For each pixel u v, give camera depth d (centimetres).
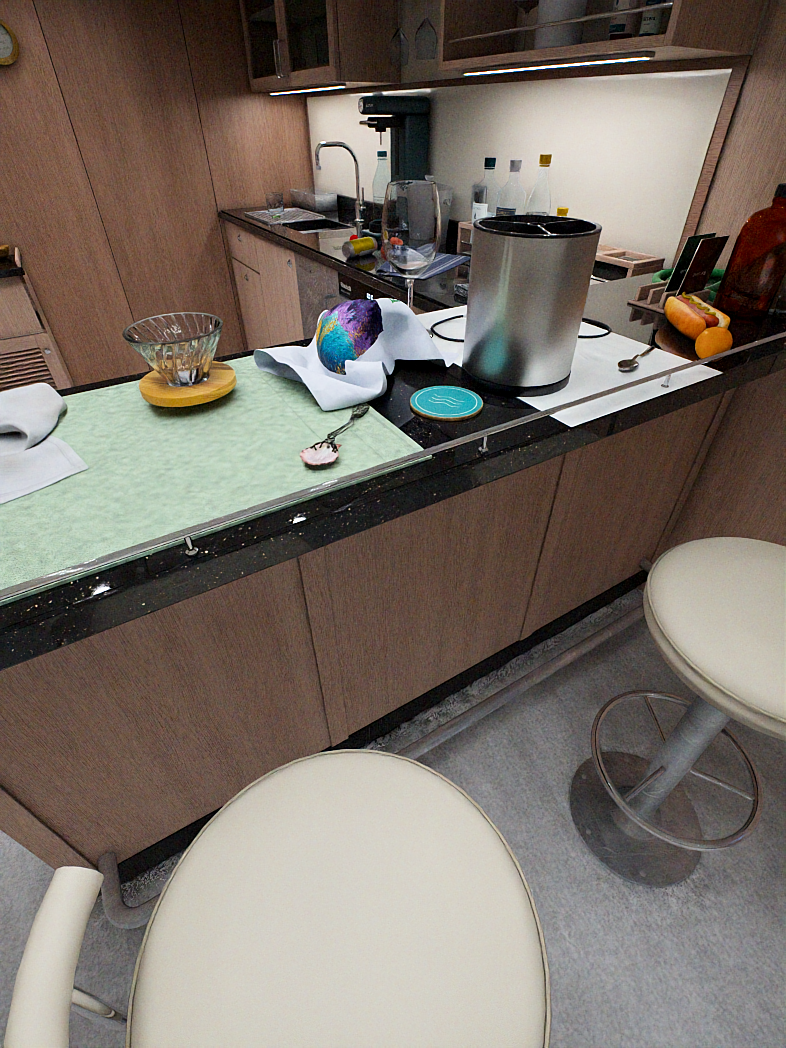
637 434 112.3
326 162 256.5
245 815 51.0
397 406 65.0
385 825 49.5
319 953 41.7
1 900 105.5
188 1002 39.7
